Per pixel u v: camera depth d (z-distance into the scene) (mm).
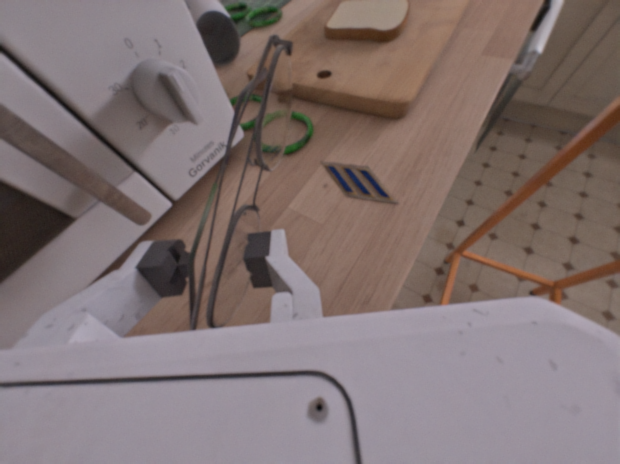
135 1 136
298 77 287
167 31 155
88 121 144
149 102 152
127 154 168
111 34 134
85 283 183
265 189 232
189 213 229
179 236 217
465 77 276
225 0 508
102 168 159
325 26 316
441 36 290
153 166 187
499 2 353
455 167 215
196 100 171
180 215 229
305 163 242
